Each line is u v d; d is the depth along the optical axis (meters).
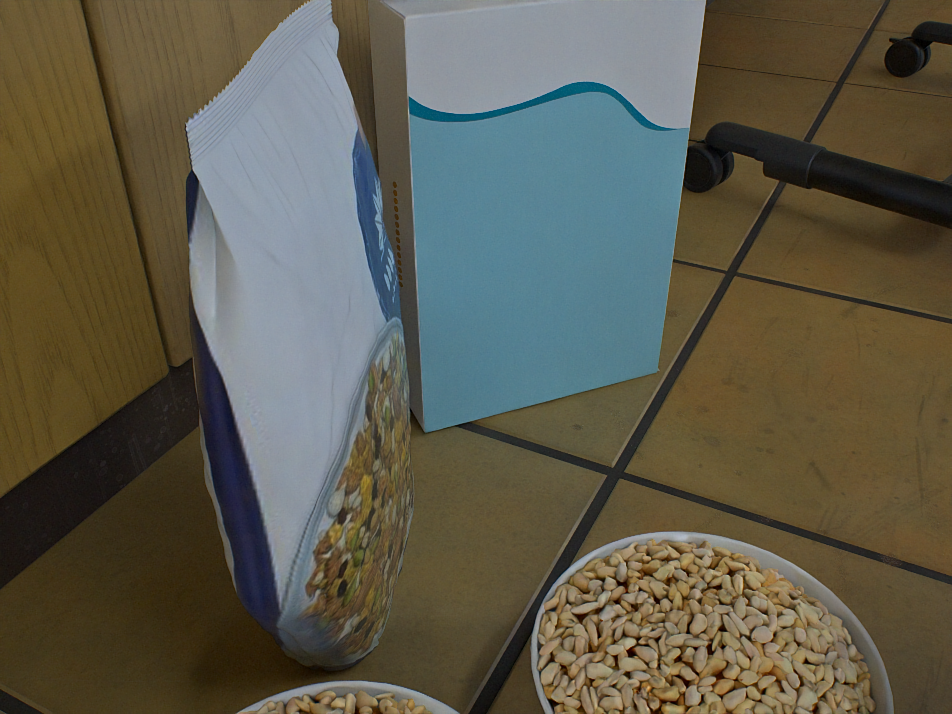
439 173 0.545
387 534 0.452
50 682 0.483
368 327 0.397
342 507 0.384
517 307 0.621
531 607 0.525
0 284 0.388
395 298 0.456
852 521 0.579
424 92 0.515
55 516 0.558
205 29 0.456
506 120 0.543
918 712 0.466
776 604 0.420
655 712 0.380
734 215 0.945
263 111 0.333
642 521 0.579
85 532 0.573
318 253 0.350
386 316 0.427
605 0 0.528
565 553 0.560
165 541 0.567
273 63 0.355
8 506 0.524
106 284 0.440
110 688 0.480
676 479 0.612
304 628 0.402
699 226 0.925
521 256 0.599
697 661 0.380
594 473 0.618
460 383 0.637
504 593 0.532
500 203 0.572
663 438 0.648
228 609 0.523
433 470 0.620
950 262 0.860
